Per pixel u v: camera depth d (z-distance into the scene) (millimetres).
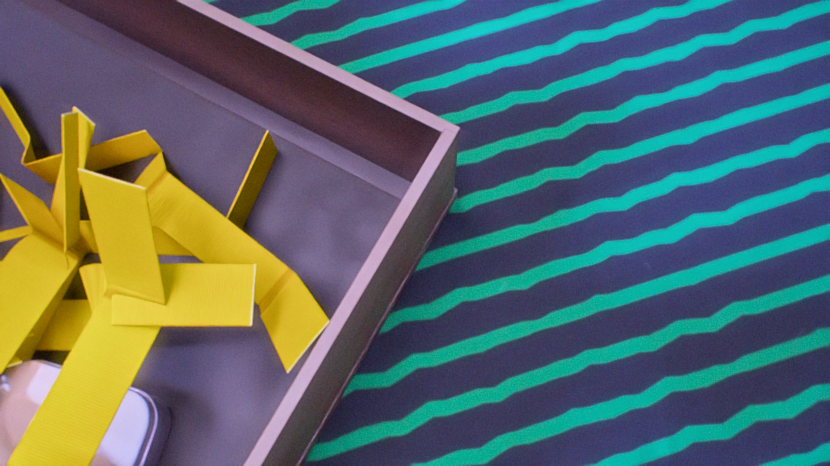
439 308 314
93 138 329
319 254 310
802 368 303
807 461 292
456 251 322
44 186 322
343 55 355
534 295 315
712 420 297
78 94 337
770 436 295
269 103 325
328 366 244
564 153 336
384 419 299
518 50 354
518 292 316
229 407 291
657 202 328
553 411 299
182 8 277
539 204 328
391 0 364
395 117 264
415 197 247
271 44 267
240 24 270
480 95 347
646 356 306
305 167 323
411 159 295
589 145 337
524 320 312
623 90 346
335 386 278
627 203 328
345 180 321
